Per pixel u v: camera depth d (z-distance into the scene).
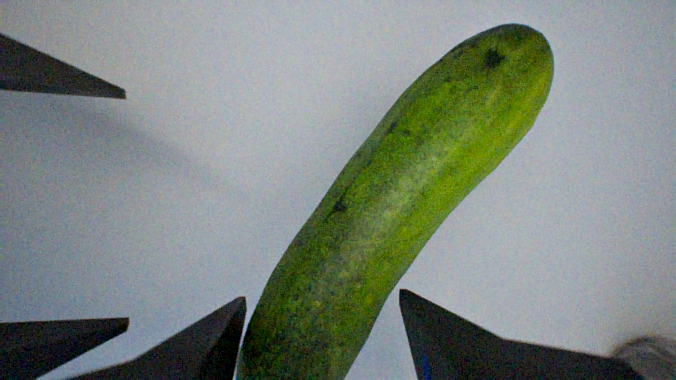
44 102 0.186
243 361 0.109
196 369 0.076
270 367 0.103
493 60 0.117
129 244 0.196
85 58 0.186
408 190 0.111
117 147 0.191
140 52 0.187
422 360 0.099
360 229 0.109
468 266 0.211
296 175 0.199
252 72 0.192
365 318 0.112
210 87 0.191
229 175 0.196
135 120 0.190
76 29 0.184
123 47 0.187
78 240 0.194
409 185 0.111
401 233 0.112
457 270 0.210
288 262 0.114
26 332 0.110
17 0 0.181
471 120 0.113
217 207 0.197
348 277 0.106
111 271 0.196
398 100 0.129
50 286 0.195
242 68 0.192
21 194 0.190
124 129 0.190
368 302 0.111
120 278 0.197
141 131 0.191
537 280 0.214
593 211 0.213
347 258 0.107
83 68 0.186
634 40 0.205
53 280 0.195
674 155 0.213
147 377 0.074
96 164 0.191
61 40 0.184
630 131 0.210
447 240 0.208
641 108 0.209
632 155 0.212
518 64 0.117
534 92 0.121
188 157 0.194
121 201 0.193
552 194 0.210
